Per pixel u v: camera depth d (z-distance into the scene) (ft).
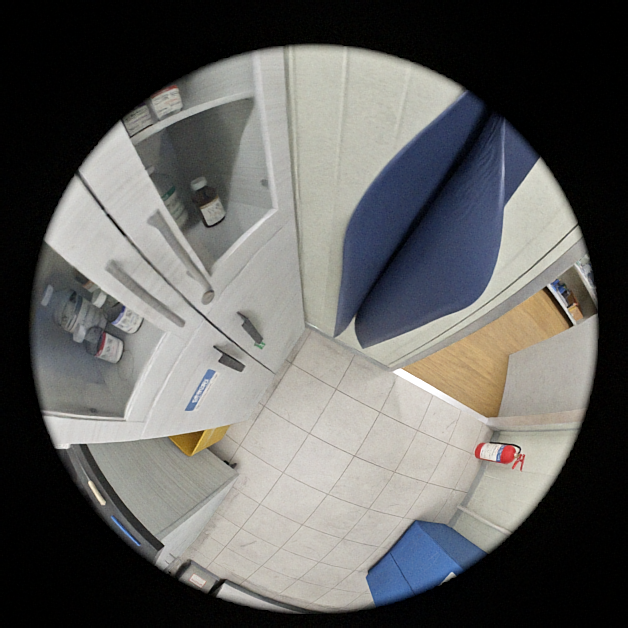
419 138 0.380
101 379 0.869
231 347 1.590
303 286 2.698
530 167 0.254
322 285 2.412
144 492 0.955
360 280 1.245
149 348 1.004
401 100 0.392
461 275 0.686
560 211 0.263
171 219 0.559
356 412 3.495
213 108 0.575
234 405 2.279
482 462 2.830
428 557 1.272
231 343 1.560
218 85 0.399
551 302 4.638
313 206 1.387
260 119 0.555
